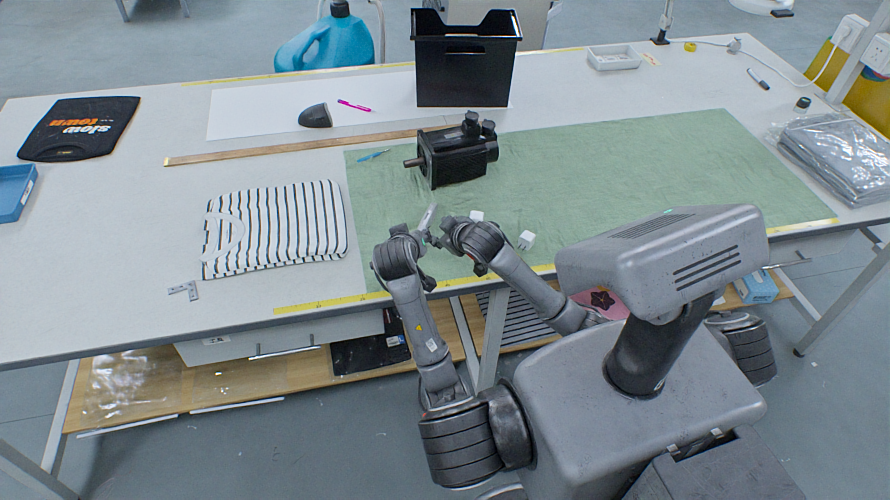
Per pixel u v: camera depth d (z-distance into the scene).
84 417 1.694
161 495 1.729
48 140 1.581
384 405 1.965
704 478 0.556
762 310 2.308
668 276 0.502
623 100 1.843
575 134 1.695
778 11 1.558
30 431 1.861
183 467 1.792
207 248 1.304
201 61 3.661
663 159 1.617
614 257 0.502
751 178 1.565
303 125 1.678
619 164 1.595
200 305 1.204
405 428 1.907
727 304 2.071
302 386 1.789
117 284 1.239
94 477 1.761
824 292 2.386
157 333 1.150
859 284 1.831
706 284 0.519
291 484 1.764
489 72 1.688
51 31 3.920
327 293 1.237
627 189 1.516
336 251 1.282
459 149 1.435
